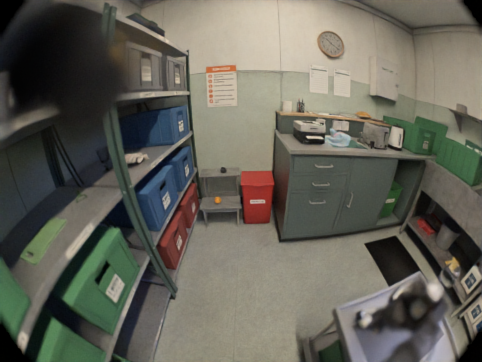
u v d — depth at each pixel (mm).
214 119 1760
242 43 1413
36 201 495
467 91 541
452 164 777
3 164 249
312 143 1292
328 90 1586
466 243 653
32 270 196
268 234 1699
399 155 1124
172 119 1201
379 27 1139
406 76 1364
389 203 1489
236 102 1676
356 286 1042
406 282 451
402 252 1198
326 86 1562
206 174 1789
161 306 881
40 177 536
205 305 1027
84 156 933
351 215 1409
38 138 500
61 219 426
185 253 1477
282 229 1484
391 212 1554
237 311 992
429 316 102
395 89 1352
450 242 752
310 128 1227
